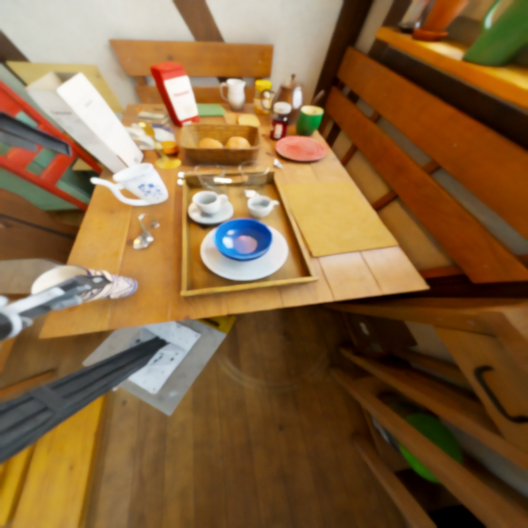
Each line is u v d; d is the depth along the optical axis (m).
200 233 0.375
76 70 0.707
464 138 0.451
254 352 0.884
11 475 0.636
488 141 0.411
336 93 0.889
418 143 0.558
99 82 0.748
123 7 0.601
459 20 0.503
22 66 0.683
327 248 0.370
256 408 0.776
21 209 0.472
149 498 0.637
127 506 0.626
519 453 0.301
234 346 0.894
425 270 0.623
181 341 0.497
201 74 0.781
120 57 0.699
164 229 0.385
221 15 0.643
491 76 0.368
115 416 0.743
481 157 0.427
